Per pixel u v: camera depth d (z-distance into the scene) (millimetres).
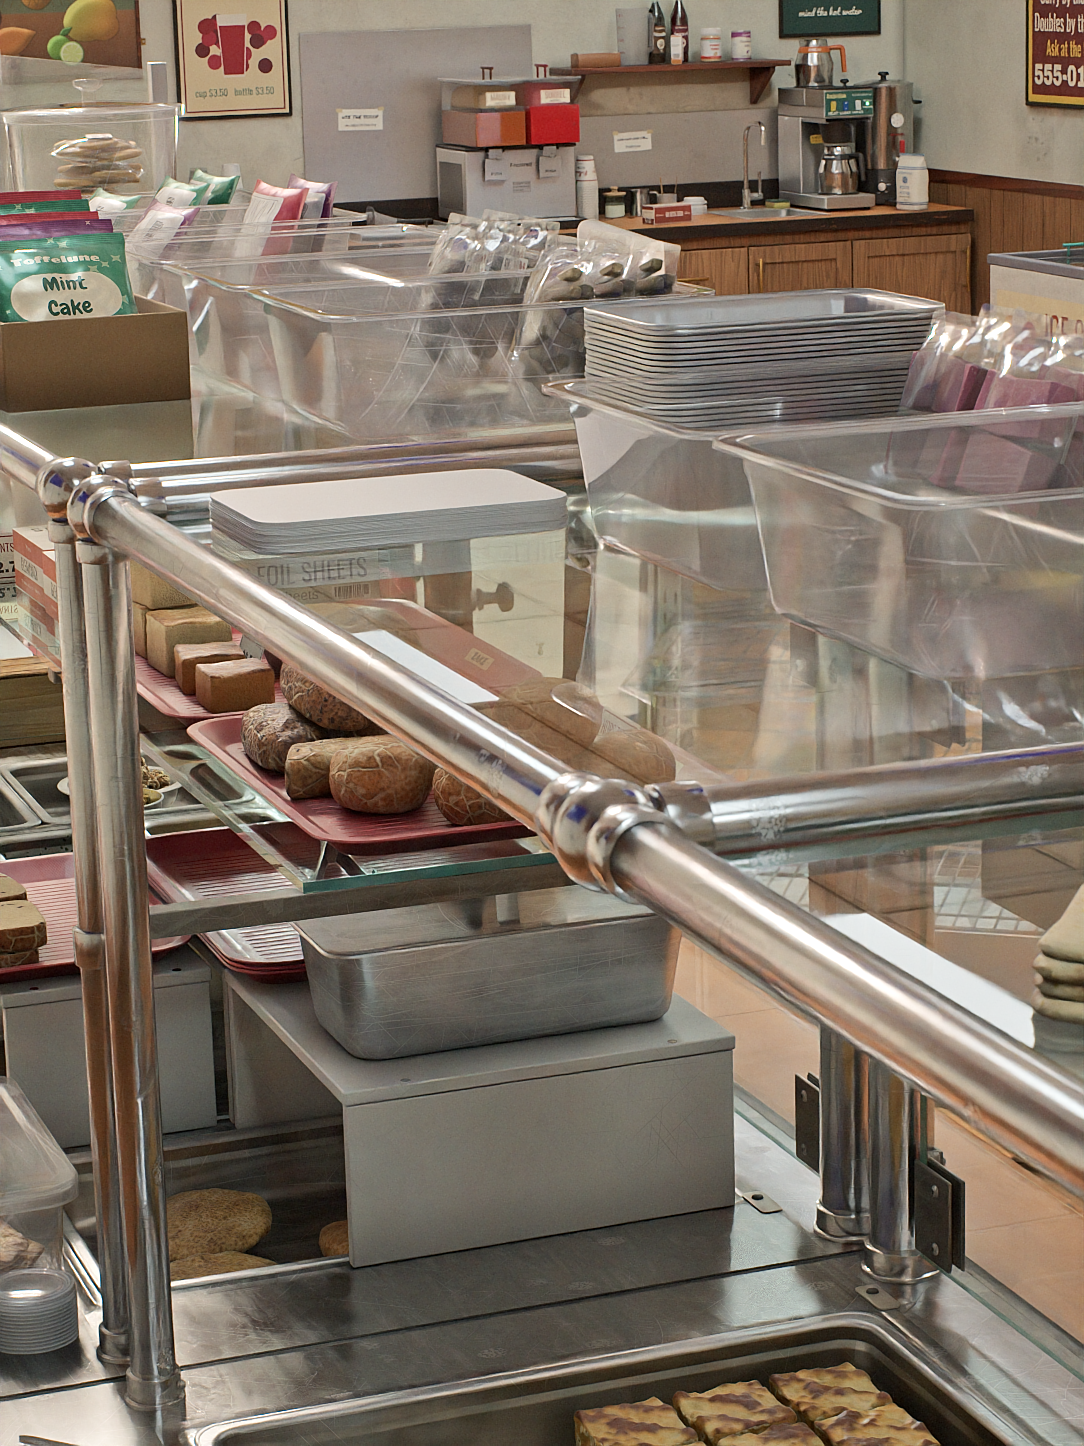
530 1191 2659
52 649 4609
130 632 2260
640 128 12748
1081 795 1448
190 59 12091
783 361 2183
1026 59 12105
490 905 2736
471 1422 2394
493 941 2647
